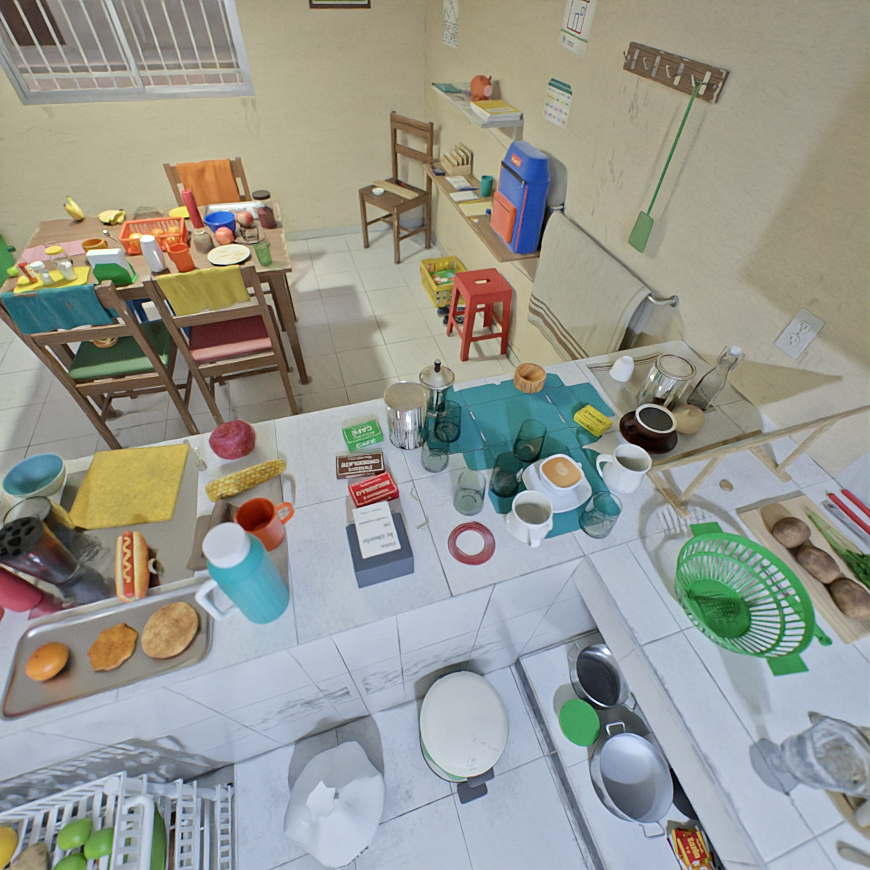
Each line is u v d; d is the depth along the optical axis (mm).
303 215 3668
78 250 2065
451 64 2751
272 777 1413
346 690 1188
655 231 1492
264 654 809
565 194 1923
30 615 841
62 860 815
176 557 925
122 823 875
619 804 1316
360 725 1512
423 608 886
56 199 3097
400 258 3630
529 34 1928
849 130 937
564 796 1404
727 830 697
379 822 1350
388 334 2954
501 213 2081
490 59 2288
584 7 1585
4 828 838
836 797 687
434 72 3039
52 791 1041
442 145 3181
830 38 936
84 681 769
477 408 1234
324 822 1134
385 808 1372
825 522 991
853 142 935
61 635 816
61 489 1026
